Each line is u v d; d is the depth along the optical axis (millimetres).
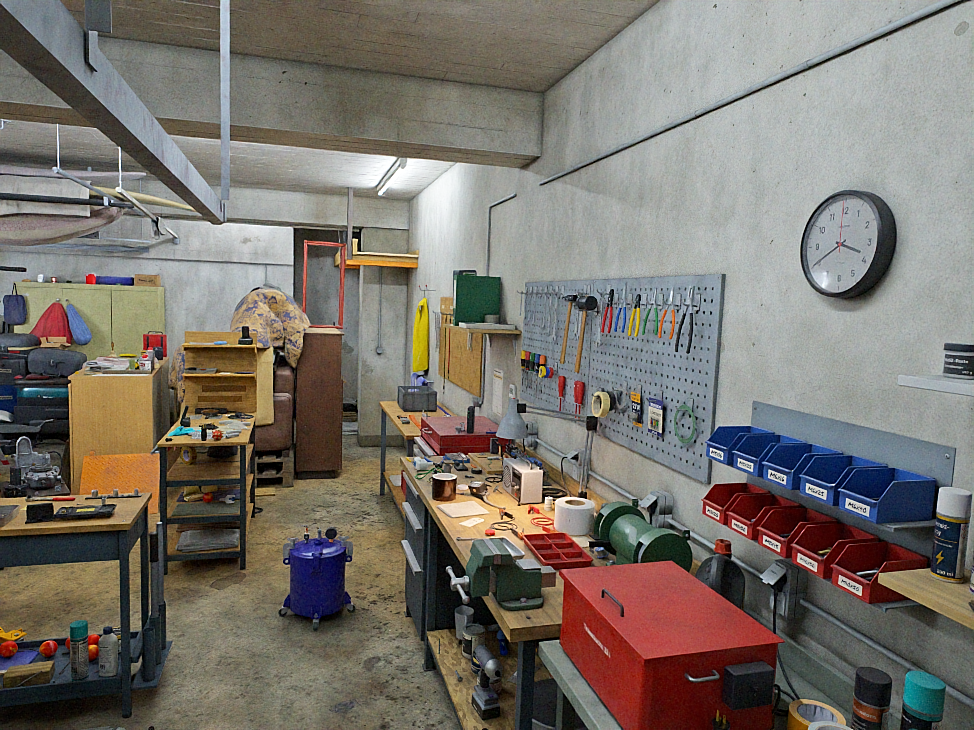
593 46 2898
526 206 3835
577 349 2882
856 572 1451
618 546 2143
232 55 3149
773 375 1847
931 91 1394
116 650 2834
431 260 6494
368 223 7636
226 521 4280
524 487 2932
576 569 1797
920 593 1190
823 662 1654
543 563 2250
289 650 3369
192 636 3470
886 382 1495
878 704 1339
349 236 6973
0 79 2910
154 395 5779
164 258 8707
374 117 3354
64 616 3629
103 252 8507
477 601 3317
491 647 3087
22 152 5734
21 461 4634
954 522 1231
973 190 1306
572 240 3194
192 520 4223
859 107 1572
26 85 2938
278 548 4706
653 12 2485
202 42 3023
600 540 2223
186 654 3297
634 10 2530
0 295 8280
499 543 1998
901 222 1461
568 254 3239
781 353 1817
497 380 4353
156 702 2906
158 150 986
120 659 2960
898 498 1340
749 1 1958
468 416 3956
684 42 2285
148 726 2745
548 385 3442
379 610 3834
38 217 5851
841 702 1587
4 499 2940
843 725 1354
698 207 2197
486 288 4228
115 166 6239
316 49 3058
